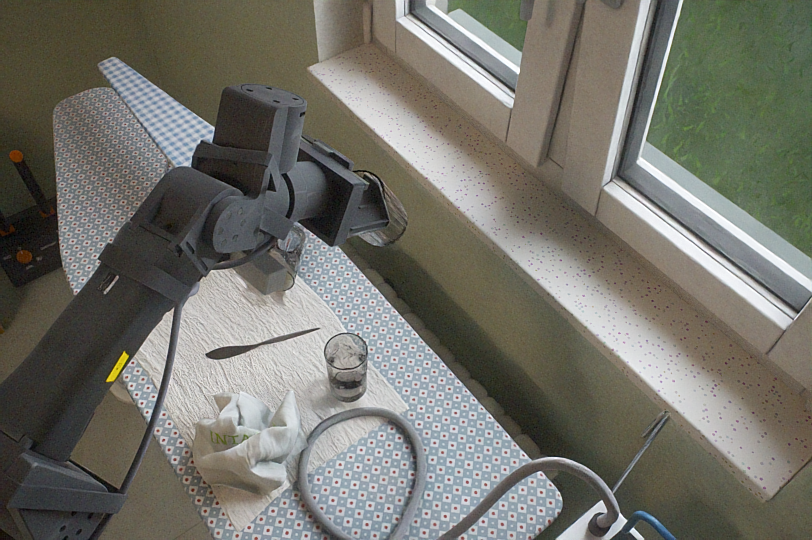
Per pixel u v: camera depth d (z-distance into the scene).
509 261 1.019
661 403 0.885
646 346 0.922
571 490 1.292
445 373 1.033
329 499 0.914
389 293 1.393
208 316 1.085
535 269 0.997
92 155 1.298
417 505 0.900
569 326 1.029
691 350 0.920
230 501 0.909
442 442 0.966
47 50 2.033
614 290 0.977
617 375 0.989
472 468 0.944
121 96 1.228
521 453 0.959
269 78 1.528
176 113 1.202
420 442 0.953
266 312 1.092
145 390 1.005
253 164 0.567
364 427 0.976
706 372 0.900
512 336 1.189
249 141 0.581
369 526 0.894
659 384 0.888
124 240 0.527
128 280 0.515
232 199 0.546
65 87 2.140
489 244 1.042
